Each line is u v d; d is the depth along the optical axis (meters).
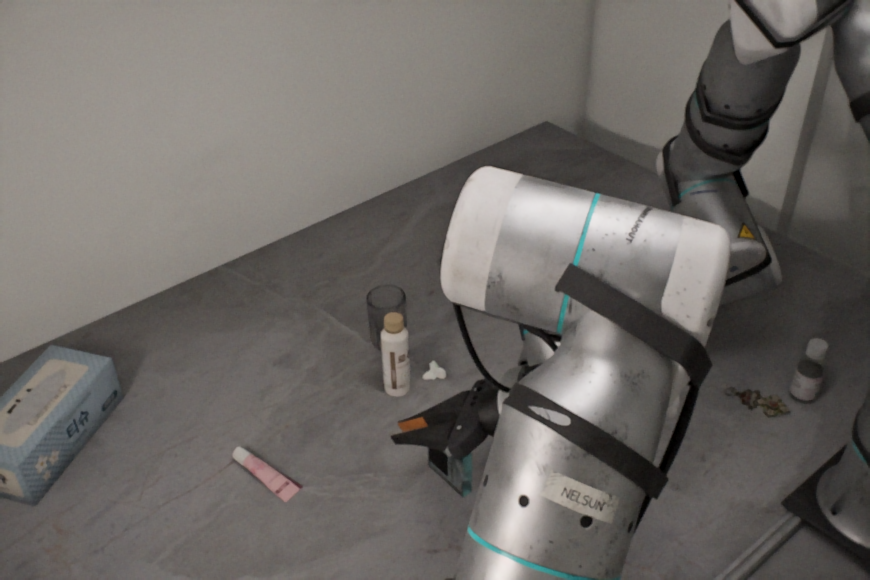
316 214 2.010
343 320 1.663
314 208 1.998
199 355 1.595
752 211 2.170
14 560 1.268
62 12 1.460
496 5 2.068
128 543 1.287
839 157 2.005
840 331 1.614
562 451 0.565
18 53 1.446
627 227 0.596
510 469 0.582
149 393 1.523
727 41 1.102
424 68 2.016
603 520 0.567
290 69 1.790
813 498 1.294
